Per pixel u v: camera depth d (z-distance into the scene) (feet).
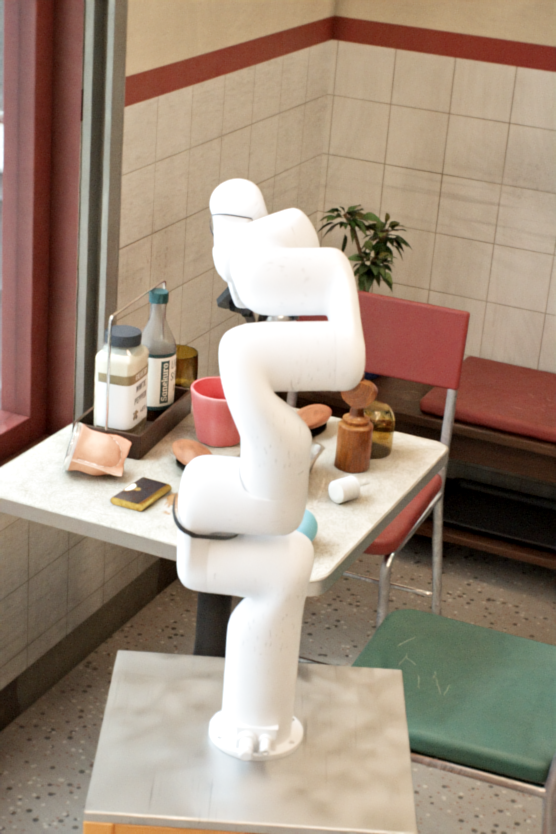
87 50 9.684
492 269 13.294
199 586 6.859
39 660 10.964
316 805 6.816
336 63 13.265
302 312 6.637
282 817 6.724
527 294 13.240
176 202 11.297
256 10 11.780
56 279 10.319
